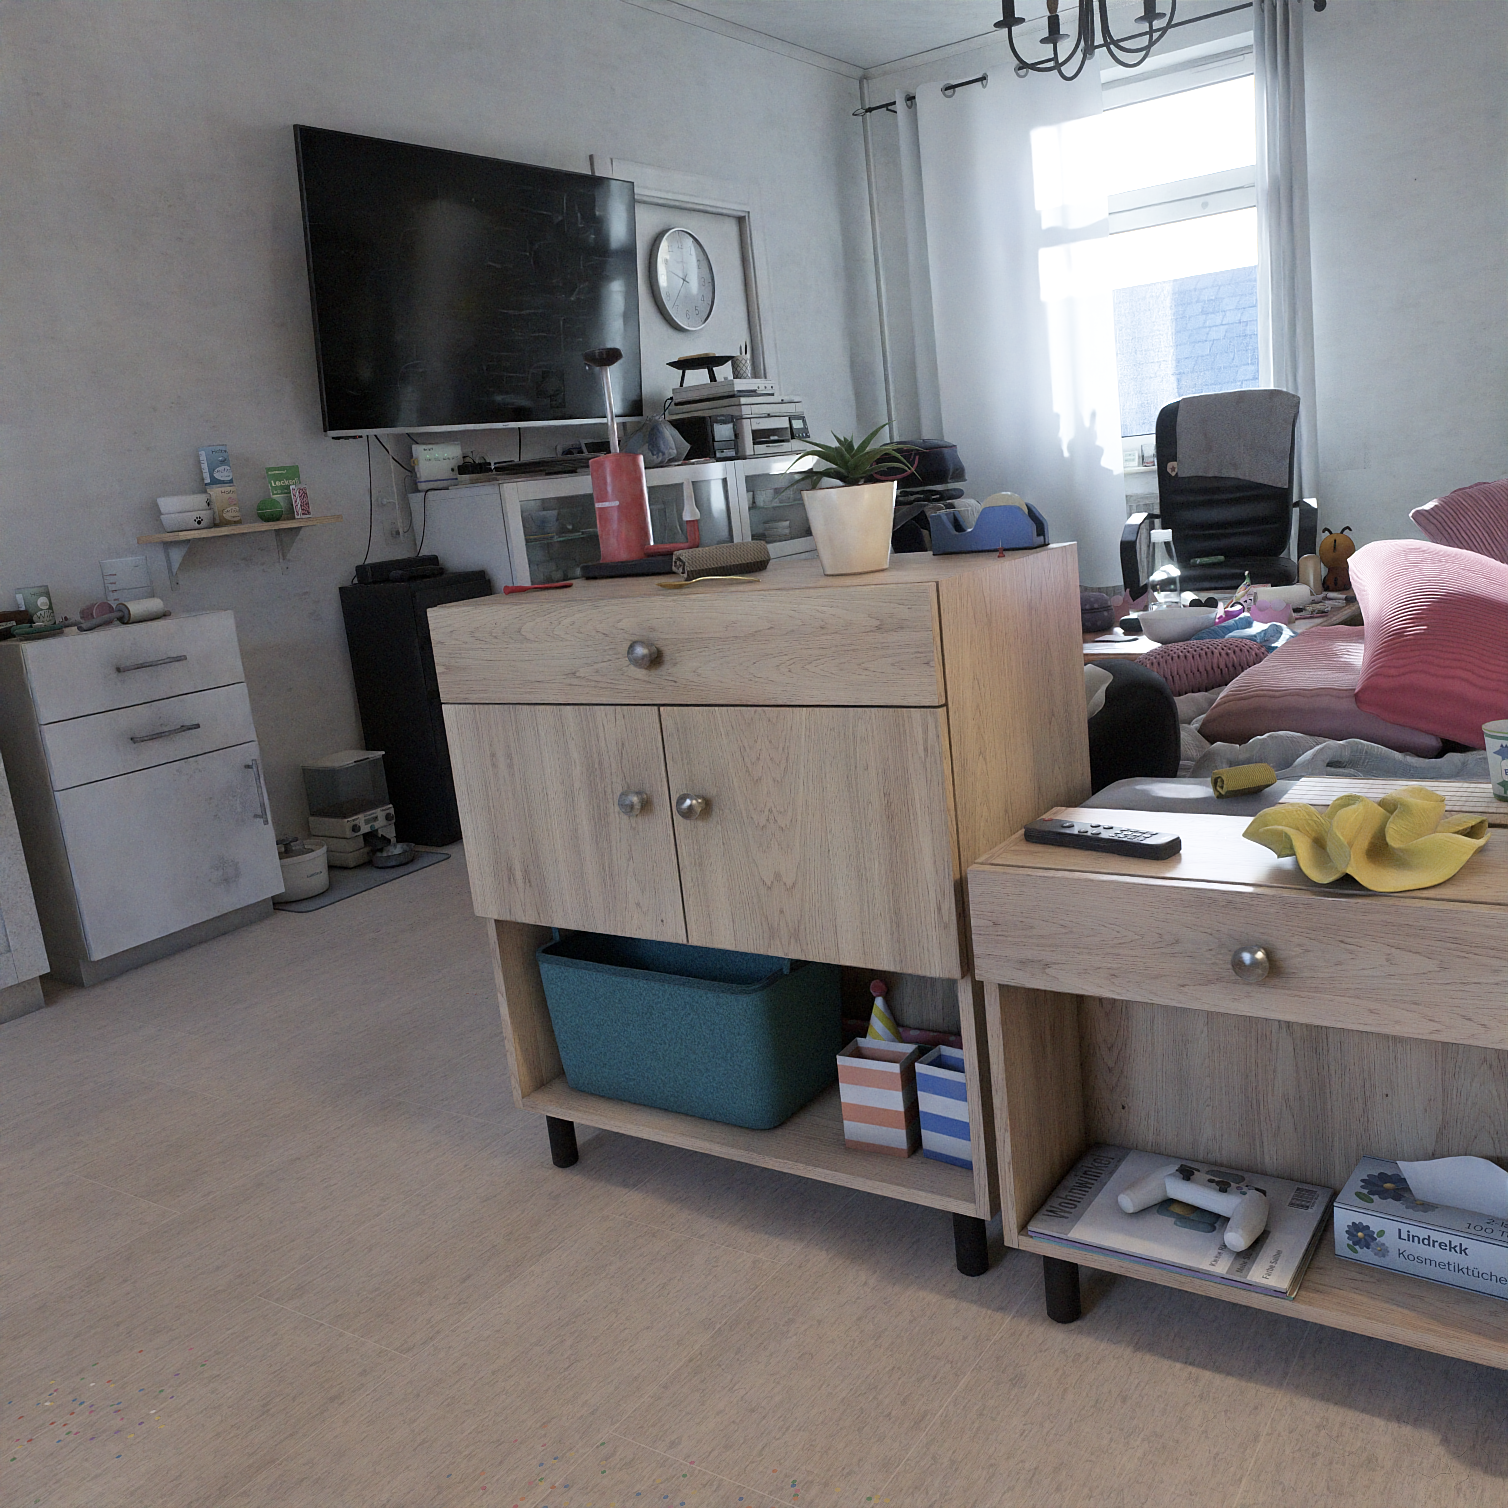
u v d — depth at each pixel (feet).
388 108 13.881
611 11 16.619
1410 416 18.340
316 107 13.171
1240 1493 4.280
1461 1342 4.278
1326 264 18.484
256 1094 8.085
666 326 17.835
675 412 17.388
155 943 10.843
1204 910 4.345
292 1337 5.641
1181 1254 4.790
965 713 5.025
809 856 5.326
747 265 19.192
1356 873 4.060
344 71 13.427
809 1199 6.259
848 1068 5.797
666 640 5.476
